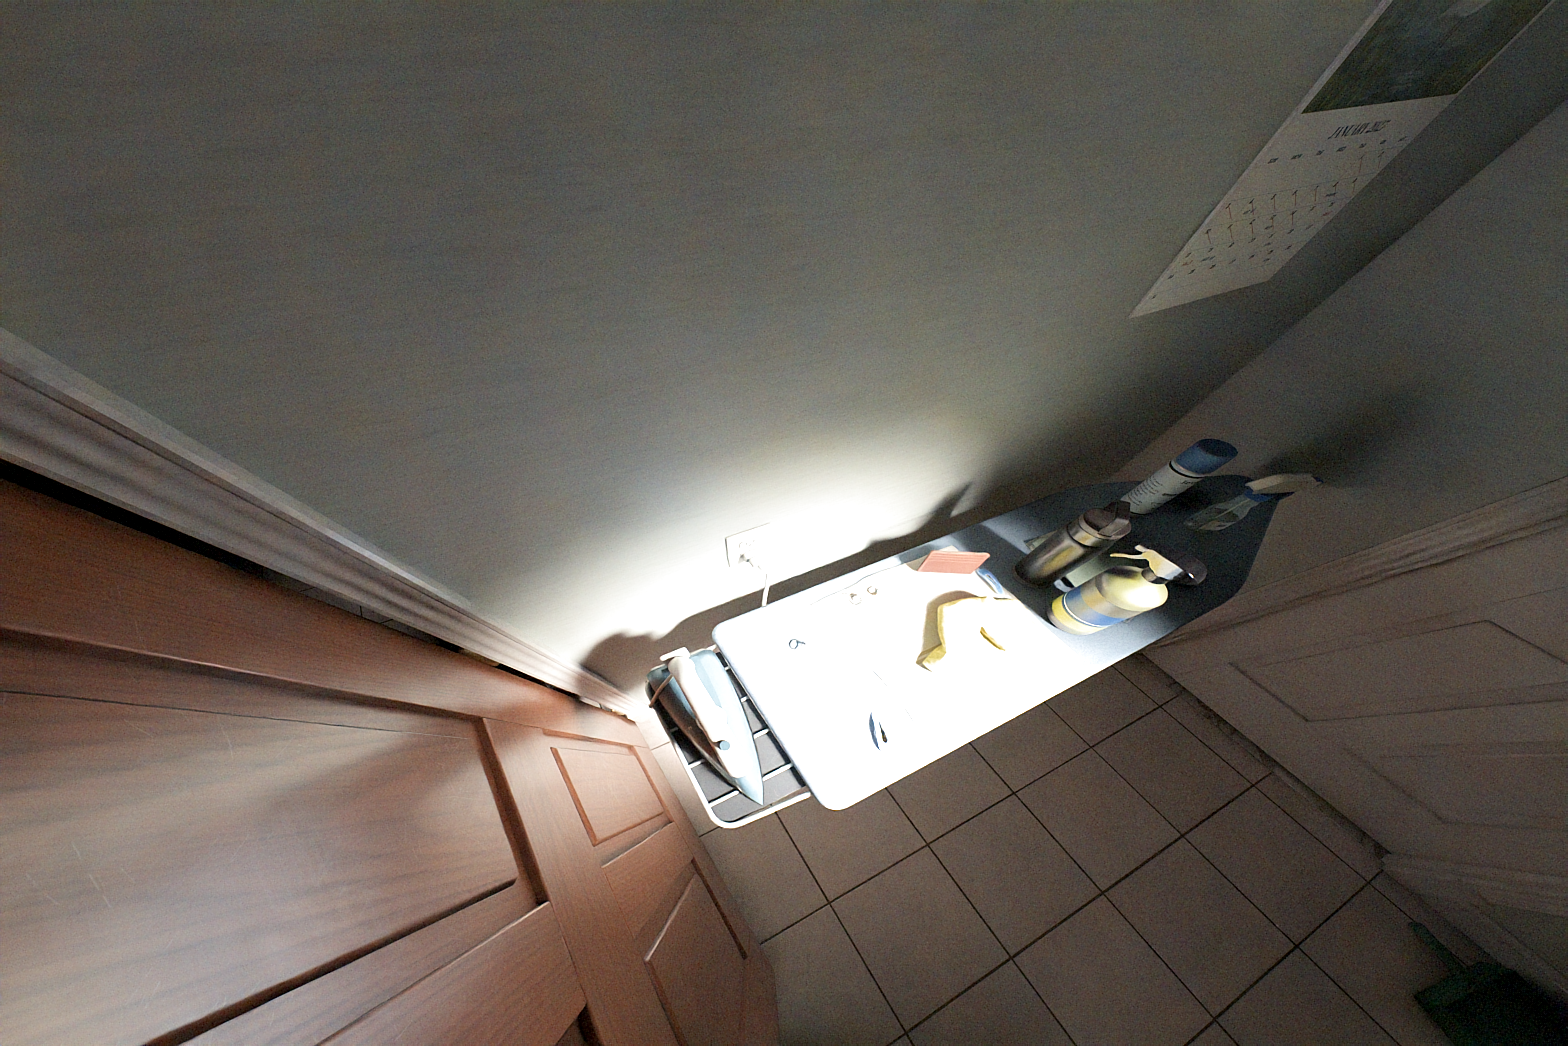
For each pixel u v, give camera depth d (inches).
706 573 29.39
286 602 14.85
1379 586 40.03
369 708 16.03
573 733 33.17
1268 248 23.25
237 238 8.26
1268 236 22.29
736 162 10.50
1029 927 46.55
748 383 16.61
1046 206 15.35
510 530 18.05
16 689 8.11
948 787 54.37
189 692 10.79
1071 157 14.12
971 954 45.26
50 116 6.50
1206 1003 43.23
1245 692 54.87
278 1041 8.39
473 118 8.21
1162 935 46.23
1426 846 47.06
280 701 12.91
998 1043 41.56
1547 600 32.85
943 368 20.89
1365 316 32.41
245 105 7.09
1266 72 14.43
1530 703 36.09
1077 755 56.71
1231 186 18.41
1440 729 41.44
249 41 6.64
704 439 18.23
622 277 11.62
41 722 7.88
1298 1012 42.90
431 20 7.14
